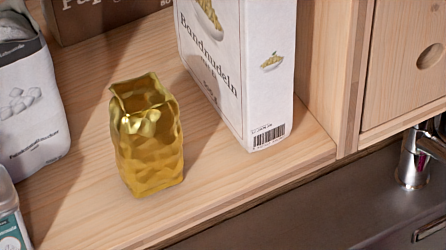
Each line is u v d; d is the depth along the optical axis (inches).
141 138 27.02
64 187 29.65
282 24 26.70
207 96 31.76
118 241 28.48
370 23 27.06
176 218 29.02
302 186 54.64
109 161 30.28
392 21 27.52
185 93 32.05
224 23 27.38
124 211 29.14
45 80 27.44
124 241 28.49
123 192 29.56
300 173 30.78
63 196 29.44
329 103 30.02
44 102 28.00
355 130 30.66
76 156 30.39
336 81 28.89
